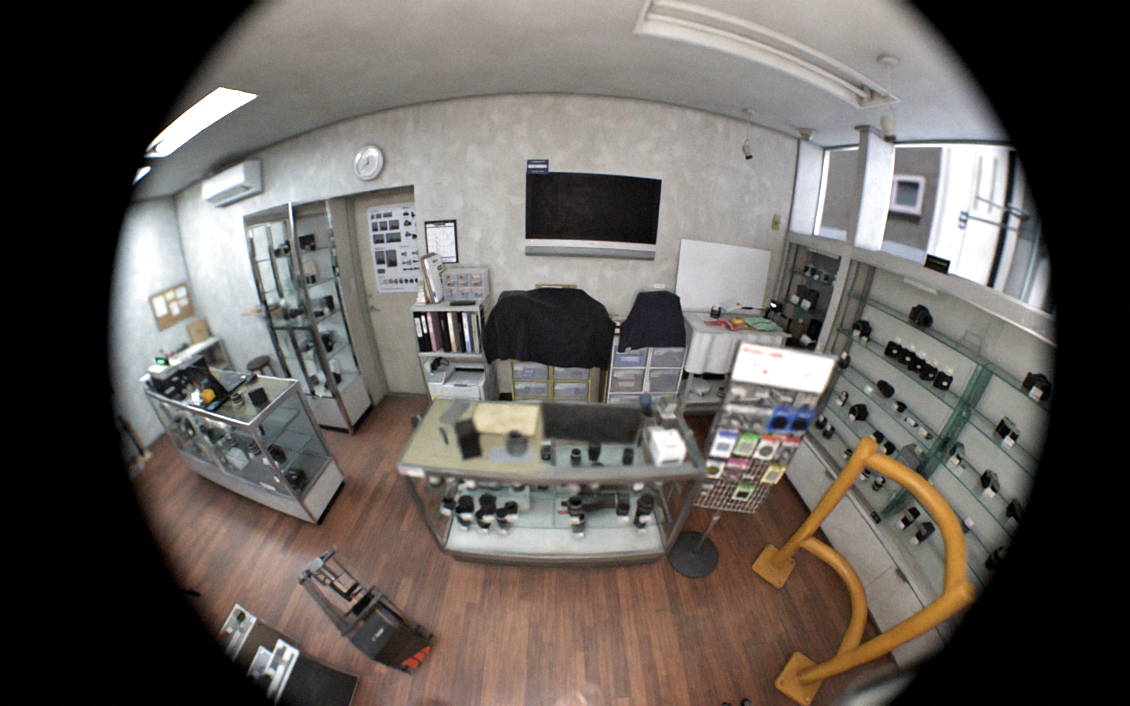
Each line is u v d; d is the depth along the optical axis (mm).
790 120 1424
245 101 716
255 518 1217
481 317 1949
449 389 2095
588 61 1142
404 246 2218
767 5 508
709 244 2075
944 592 331
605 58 1101
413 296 2410
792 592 1172
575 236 1938
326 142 1554
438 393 2107
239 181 1368
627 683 862
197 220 1549
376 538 1418
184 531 821
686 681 844
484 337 1914
